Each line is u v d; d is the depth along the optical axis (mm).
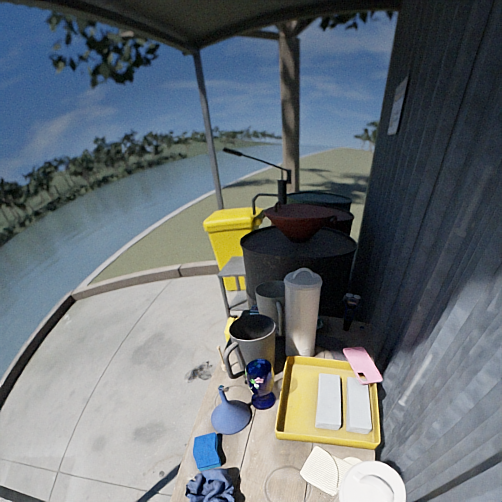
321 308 1041
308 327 656
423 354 511
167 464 1616
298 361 769
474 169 166
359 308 1569
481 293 288
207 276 2373
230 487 650
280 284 696
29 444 1707
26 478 1599
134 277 2306
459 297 325
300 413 729
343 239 868
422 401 575
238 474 680
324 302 1015
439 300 450
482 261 240
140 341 2017
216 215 1402
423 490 536
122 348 2004
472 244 275
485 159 138
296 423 719
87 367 1958
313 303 574
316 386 759
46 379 1964
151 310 2187
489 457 309
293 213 674
